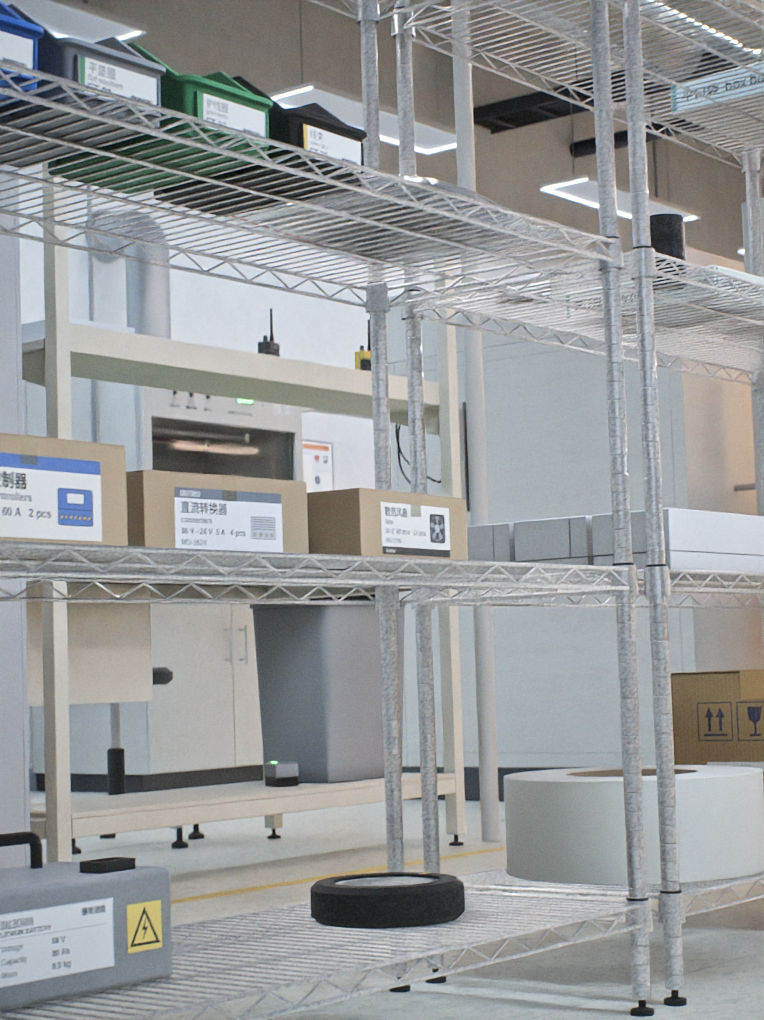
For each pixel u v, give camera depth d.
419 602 2.826
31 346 4.089
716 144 3.809
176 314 9.103
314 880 4.327
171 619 7.881
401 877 2.532
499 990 2.778
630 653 2.576
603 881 2.768
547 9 3.088
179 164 2.162
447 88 11.004
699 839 2.772
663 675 2.642
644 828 2.761
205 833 5.720
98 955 1.956
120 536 2.026
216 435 8.426
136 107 1.983
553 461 6.580
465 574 2.289
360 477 10.100
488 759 5.157
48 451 1.952
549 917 2.434
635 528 2.740
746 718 3.286
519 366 6.687
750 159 3.885
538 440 6.622
